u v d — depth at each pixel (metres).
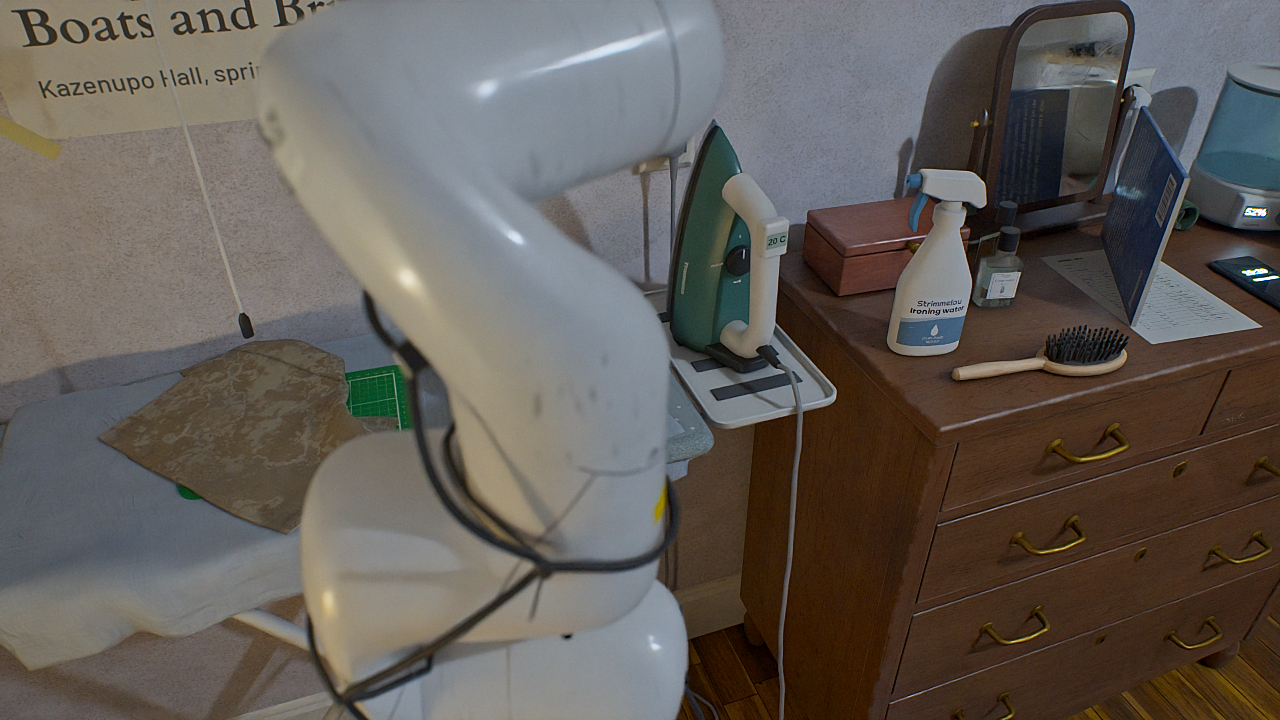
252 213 1.036
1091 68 1.237
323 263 1.099
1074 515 1.169
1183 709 1.620
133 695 1.373
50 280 0.999
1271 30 1.432
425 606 0.349
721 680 1.685
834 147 1.265
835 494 1.245
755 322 0.991
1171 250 1.291
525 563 0.343
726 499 1.599
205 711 1.444
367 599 0.347
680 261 1.046
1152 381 1.037
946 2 1.199
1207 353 1.066
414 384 0.294
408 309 0.265
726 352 1.052
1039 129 1.251
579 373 0.282
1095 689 1.510
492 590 0.348
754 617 1.666
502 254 0.253
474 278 0.253
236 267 1.064
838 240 1.156
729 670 1.704
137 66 0.913
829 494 1.263
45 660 0.788
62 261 0.992
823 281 1.223
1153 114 1.444
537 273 0.260
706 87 0.325
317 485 0.361
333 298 1.129
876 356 1.068
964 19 1.223
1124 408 1.073
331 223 0.259
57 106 0.908
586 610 0.362
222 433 0.929
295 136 0.250
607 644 0.421
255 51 0.943
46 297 1.007
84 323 1.038
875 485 1.132
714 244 0.999
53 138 0.922
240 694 1.450
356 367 1.040
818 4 1.137
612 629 0.425
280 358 1.028
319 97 0.245
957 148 1.342
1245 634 1.617
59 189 0.951
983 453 1.023
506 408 0.290
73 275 1.004
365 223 0.250
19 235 0.962
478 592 0.348
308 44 0.253
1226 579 1.455
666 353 0.324
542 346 0.271
